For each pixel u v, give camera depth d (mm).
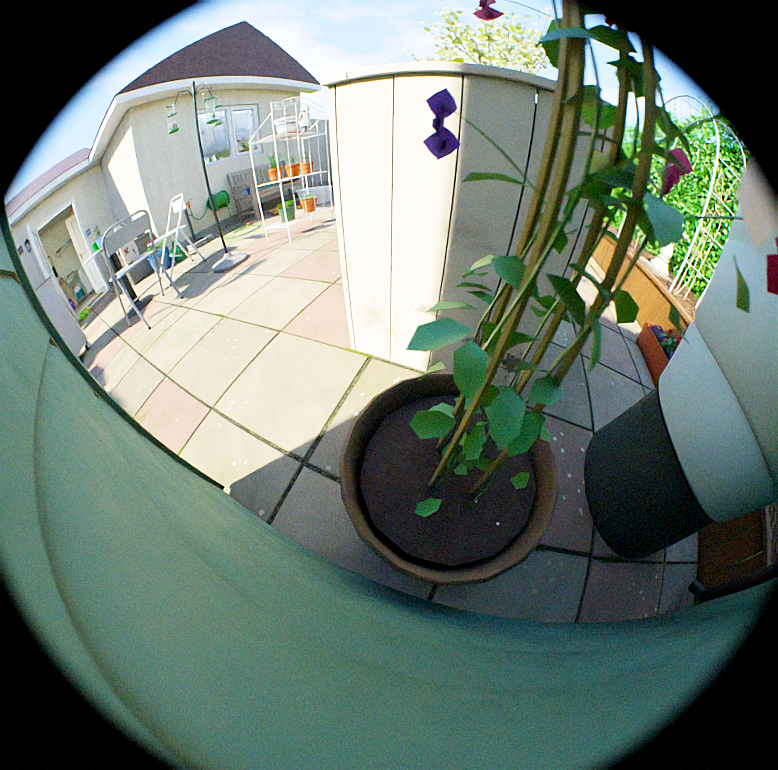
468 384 158
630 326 1225
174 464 351
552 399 163
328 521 572
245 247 1889
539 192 111
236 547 188
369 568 503
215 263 1716
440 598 454
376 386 840
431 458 436
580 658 98
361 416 443
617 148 55
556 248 149
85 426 100
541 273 452
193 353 959
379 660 93
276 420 753
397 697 54
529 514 386
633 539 389
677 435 291
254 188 2342
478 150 306
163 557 74
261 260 1604
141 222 756
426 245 521
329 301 1167
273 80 1351
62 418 65
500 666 103
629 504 414
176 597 54
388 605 263
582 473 632
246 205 2843
